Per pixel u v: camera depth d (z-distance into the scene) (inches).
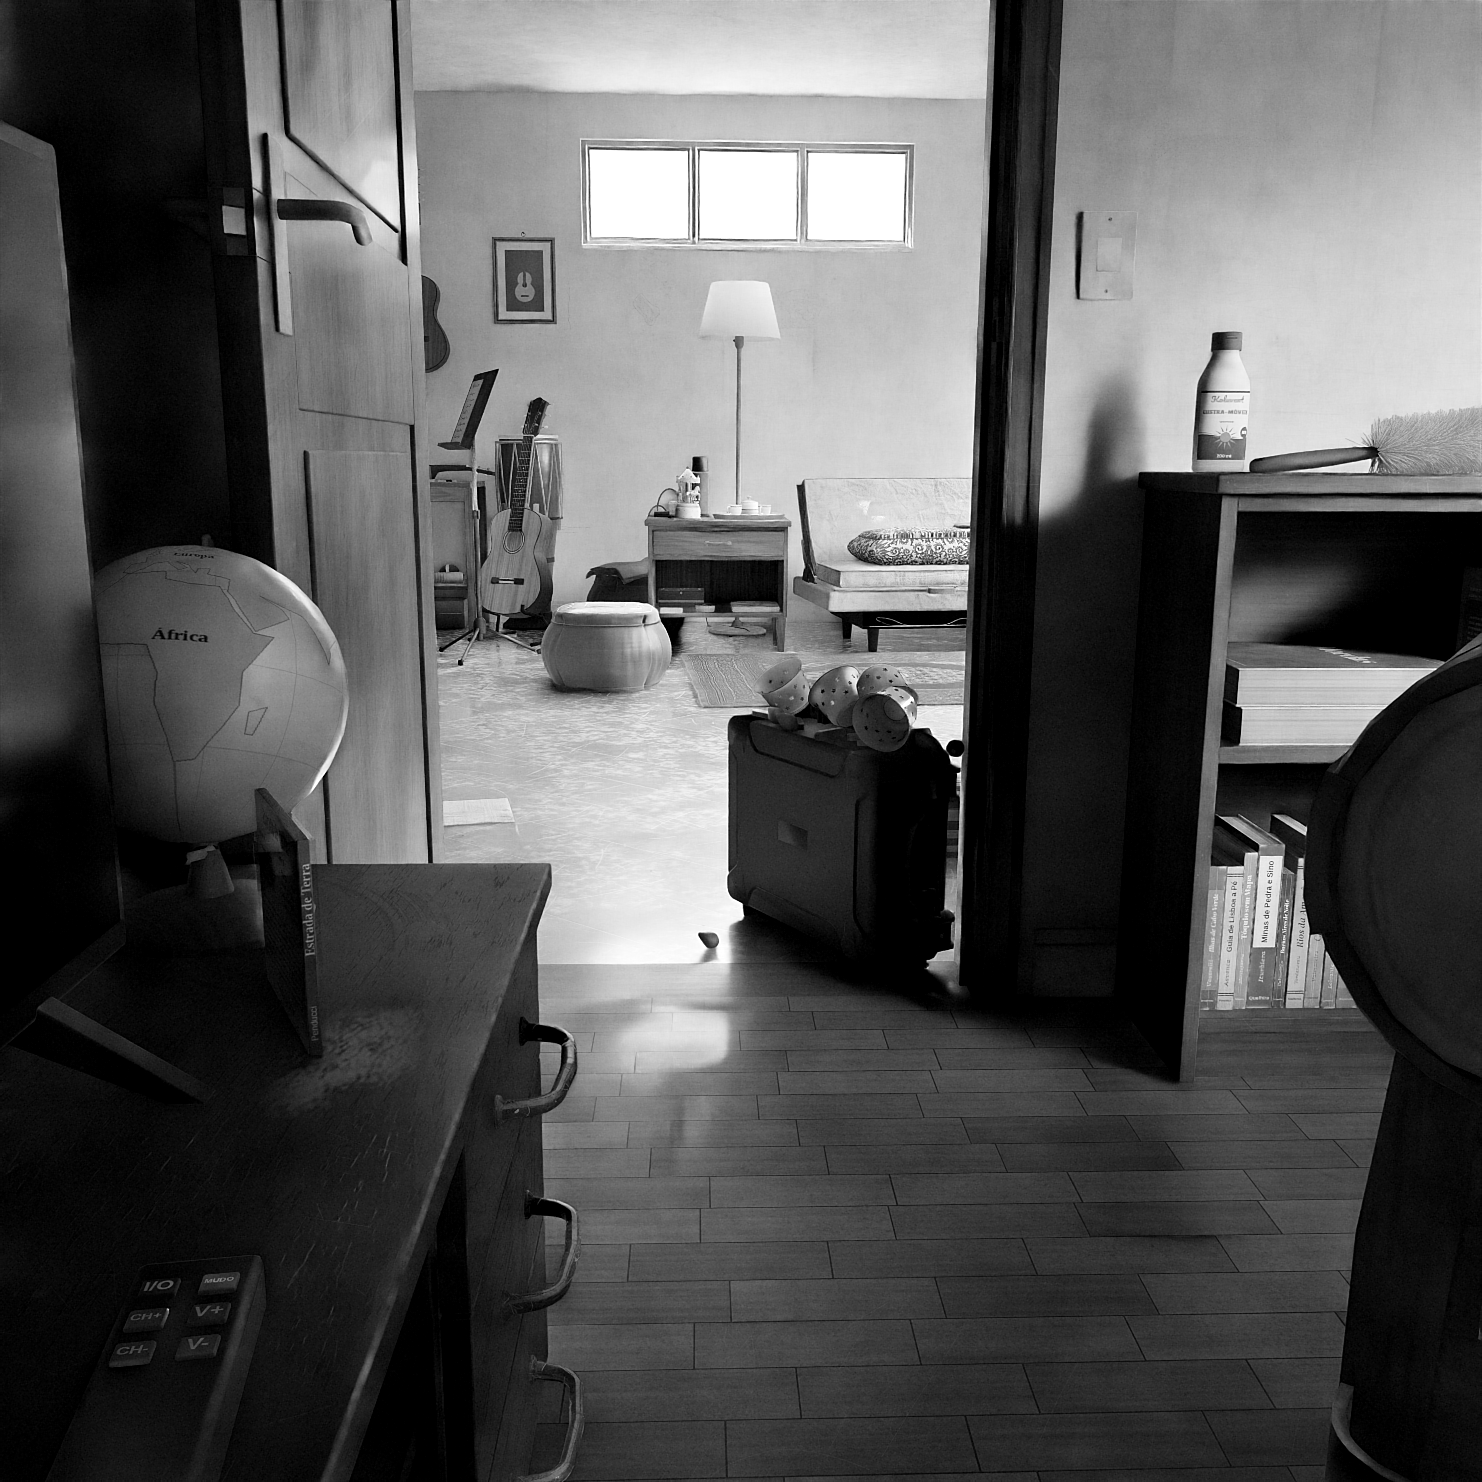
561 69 242.93
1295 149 76.23
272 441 45.02
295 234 48.28
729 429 272.07
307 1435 18.29
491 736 163.79
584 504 273.99
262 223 44.08
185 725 33.24
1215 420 74.11
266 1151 25.74
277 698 34.38
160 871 42.97
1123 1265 56.98
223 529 64.18
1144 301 77.58
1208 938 73.57
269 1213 23.63
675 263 265.40
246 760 34.22
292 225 47.88
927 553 228.51
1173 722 74.41
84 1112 27.22
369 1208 23.81
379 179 63.94
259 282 43.68
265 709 34.18
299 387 48.64
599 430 271.21
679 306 267.03
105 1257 22.31
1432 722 24.85
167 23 57.52
